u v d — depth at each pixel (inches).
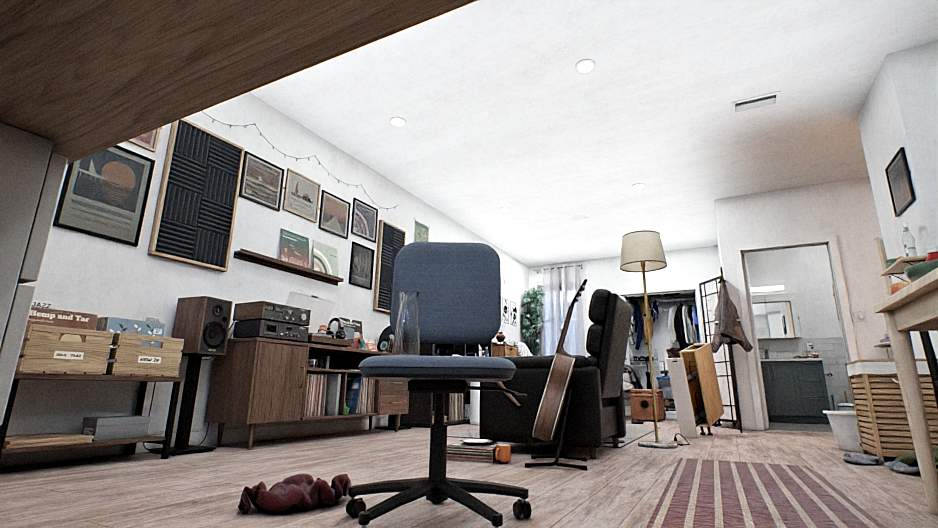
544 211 253.67
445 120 168.86
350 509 59.56
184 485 77.64
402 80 147.23
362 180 200.54
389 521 58.11
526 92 152.42
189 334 120.05
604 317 122.06
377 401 166.10
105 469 91.48
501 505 66.82
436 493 56.00
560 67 140.42
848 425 134.82
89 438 94.14
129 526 54.75
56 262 104.27
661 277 320.84
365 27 16.92
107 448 108.57
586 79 145.69
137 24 16.91
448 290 72.43
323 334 148.55
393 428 184.68
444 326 70.39
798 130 172.53
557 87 149.71
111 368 98.72
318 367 146.52
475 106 160.29
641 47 131.86
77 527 54.12
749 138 178.36
